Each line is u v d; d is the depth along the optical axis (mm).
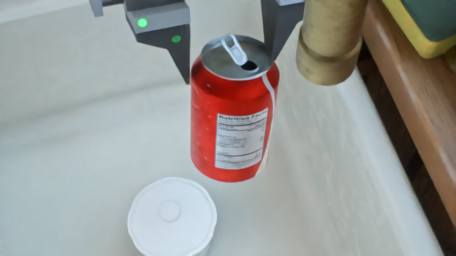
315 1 206
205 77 414
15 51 631
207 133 440
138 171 730
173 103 769
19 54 636
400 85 495
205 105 422
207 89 413
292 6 416
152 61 710
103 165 735
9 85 675
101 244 689
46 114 741
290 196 708
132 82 735
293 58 655
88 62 679
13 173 733
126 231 695
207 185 719
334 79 240
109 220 702
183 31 397
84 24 625
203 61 422
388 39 504
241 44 438
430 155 473
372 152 502
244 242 685
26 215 707
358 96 527
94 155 742
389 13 517
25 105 714
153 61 711
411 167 668
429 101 474
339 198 613
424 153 483
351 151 535
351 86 532
